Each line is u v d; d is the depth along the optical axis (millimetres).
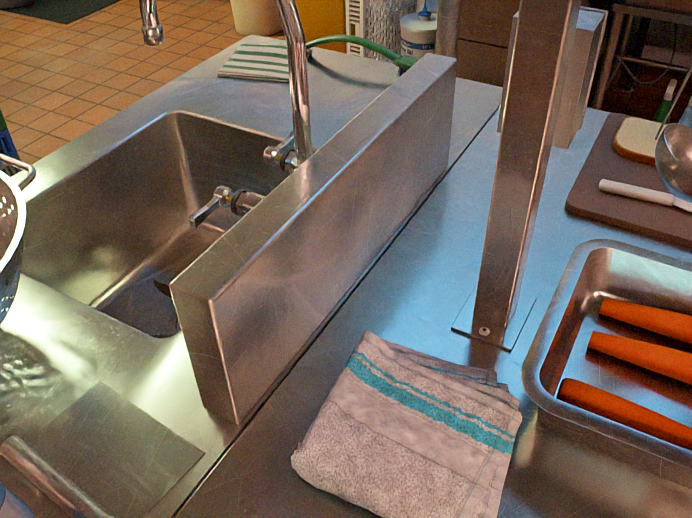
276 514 543
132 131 1050
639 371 648
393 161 749
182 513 545
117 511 545
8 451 570
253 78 1188
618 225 831
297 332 662
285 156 797
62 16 4019
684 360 619
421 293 746
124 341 697
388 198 772
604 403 583
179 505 550
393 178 766
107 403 632
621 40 2917
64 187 952
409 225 845
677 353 626
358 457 546
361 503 533
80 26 3888
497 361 666
